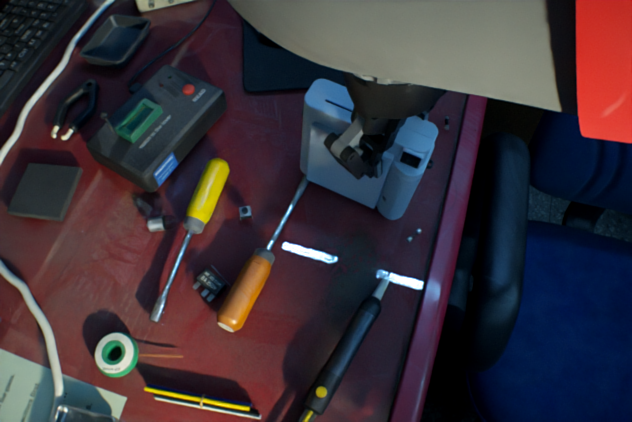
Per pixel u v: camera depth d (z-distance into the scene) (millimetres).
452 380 1194
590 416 727
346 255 491
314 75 609
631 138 103
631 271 852
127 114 529
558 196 832
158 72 561
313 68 615
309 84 601
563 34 86
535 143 742
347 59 143
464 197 529
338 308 464
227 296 447
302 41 149
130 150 504
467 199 532
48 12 649
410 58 120
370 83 290
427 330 454
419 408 422
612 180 751
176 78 556
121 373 421
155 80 554
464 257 829
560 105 110
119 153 502
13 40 618
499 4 88
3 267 467
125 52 629
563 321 807
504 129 1411
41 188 514
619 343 787
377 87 291
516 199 597
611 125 99
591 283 844
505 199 598
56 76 608
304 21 134
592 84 87
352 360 429
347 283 476
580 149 700
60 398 406
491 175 626
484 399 766
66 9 657
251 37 643
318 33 135
